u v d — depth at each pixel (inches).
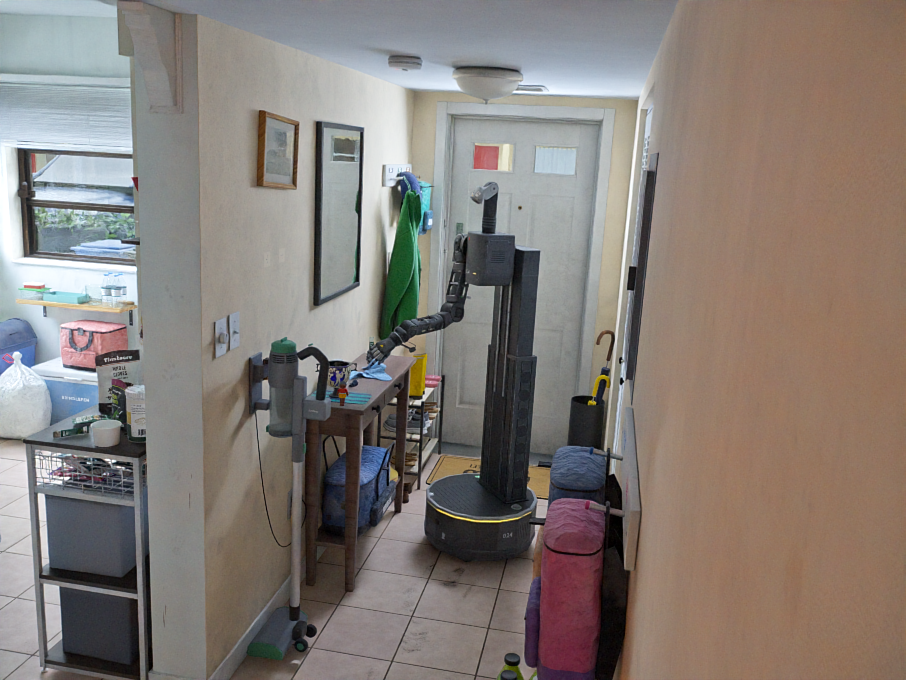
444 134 181.51
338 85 132.21
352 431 127.04
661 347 50.30
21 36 197.03
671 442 39.02
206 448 98.21
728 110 29.97
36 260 210.37
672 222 50.94
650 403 55.07
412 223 165.87
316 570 139.73
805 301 16.09
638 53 99.54
